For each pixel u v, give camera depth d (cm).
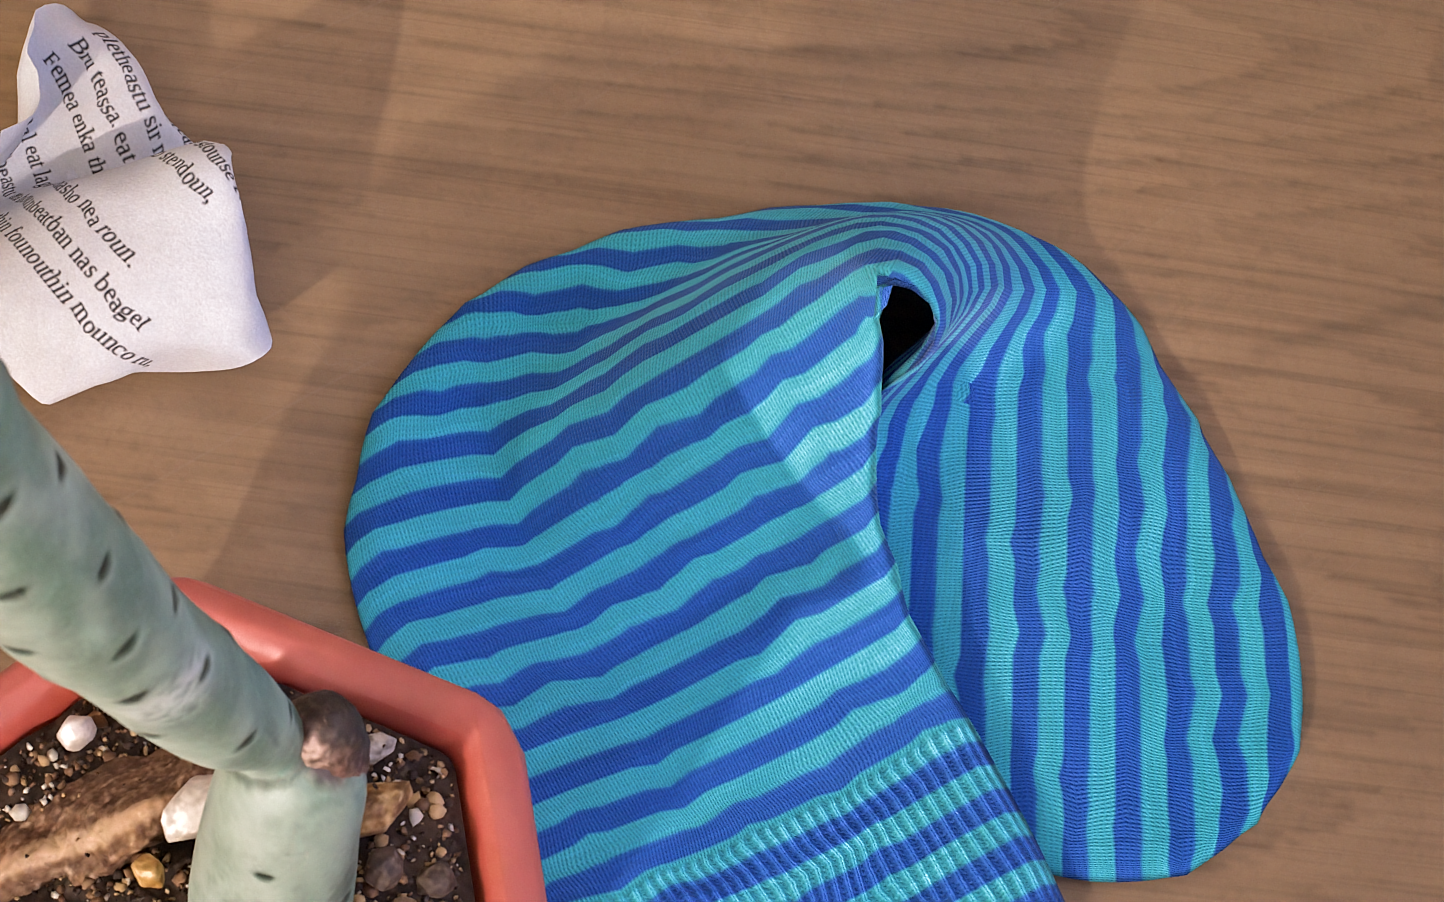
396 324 46.0
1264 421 45.8
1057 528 44.3
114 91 46.5
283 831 31.3
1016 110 47.9
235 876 32.4
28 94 45.6
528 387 45.2
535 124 47.5
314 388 45.5
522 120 47.6
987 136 47.7
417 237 46.6
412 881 35.7
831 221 45.7
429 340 45.6
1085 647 43.7
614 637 43.8
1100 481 44.6
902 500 44.7
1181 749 43.2
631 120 47.6
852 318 40.9
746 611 43.5
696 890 42.0
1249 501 45.2
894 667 43.1
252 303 44.2
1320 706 43.9
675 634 43.7
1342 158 47.8
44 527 21.9
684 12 48.5
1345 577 44.8
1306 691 44.0
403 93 47.7
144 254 43.9
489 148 47.3
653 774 42.9
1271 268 46.9
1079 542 44.2
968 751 42.6
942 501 44.7
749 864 42.3
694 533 43.3
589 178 47.2
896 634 43.0
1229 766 43.1
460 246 46.6
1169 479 44.8
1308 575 44.8
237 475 44.9
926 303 46.5
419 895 35.8
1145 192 47.4
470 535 44.2
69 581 22.7
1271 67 48.5
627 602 43.8
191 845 35.6
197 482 44.9
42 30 46.6
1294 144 47.9
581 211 46.9
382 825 35.6
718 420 42.5
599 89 47.8
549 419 44.4
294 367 45.7
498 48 48.1
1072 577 44.1
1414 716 43.9
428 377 45.2
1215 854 42.6
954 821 42.3
